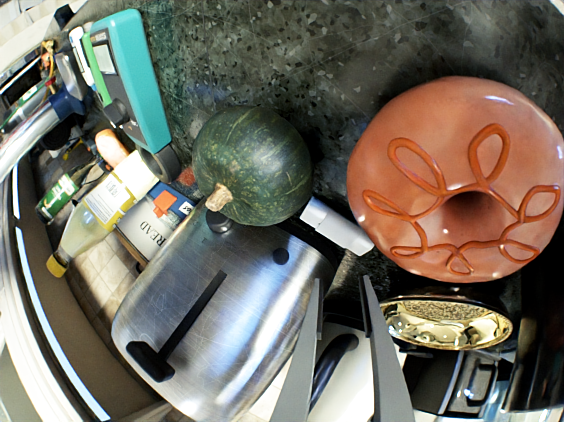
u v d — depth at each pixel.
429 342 0.163
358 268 0.183
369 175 0.066
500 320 0.085
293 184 0.093
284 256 0.154
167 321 0.126
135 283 0.149
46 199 0.352
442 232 0.063
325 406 0.172
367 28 0.056
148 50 0.117
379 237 0.082
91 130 0.470
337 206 0.140
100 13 0.103
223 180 0.098
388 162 0.057
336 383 0.189
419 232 0.065
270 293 0.142
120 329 0.120
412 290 0.124
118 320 0.126
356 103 0.083
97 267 0.542
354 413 0.158
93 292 0.489
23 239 0.347
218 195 0.098
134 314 0.127
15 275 0.190
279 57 0.085
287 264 0.155
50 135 0.366
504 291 0.084
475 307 0.078
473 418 0.073
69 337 0.274
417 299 0.111
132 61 0.110
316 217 0.139
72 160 0.863
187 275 0.147
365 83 0.074
